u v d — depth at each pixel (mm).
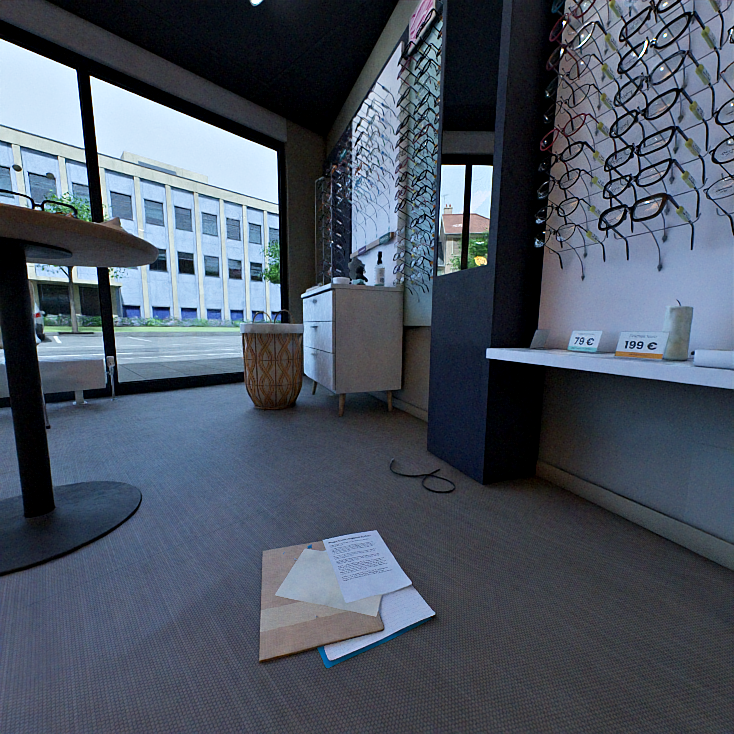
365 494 1105
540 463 1243
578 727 474
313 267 3622
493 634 610
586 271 970
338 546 837
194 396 2575
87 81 2313
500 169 1045
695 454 842
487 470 1175
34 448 899
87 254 941
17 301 851
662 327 809
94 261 1047
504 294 1108
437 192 1350
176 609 657
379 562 786
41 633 608
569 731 469
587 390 1083
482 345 1147
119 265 1112
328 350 2011
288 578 731
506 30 1007
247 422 1904
